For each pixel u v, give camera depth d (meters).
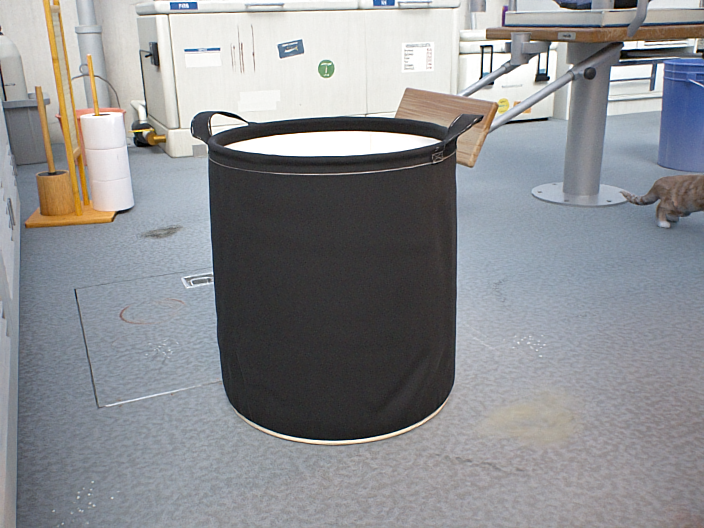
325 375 0.908
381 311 0.889
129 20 3.347
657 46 3.825
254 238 0.879
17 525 0.815
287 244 0.860
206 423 1.012
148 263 1.682
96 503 0.849
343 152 1.166
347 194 0.835
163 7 2.748
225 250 0.930
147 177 2.601
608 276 1.532
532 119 3.742
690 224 1.886
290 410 0.936
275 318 0.898
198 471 0.905
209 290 1.506
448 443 0.951
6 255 1.262
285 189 0.841
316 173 0.828
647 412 1.013
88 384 1.128
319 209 0.839
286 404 0.936
